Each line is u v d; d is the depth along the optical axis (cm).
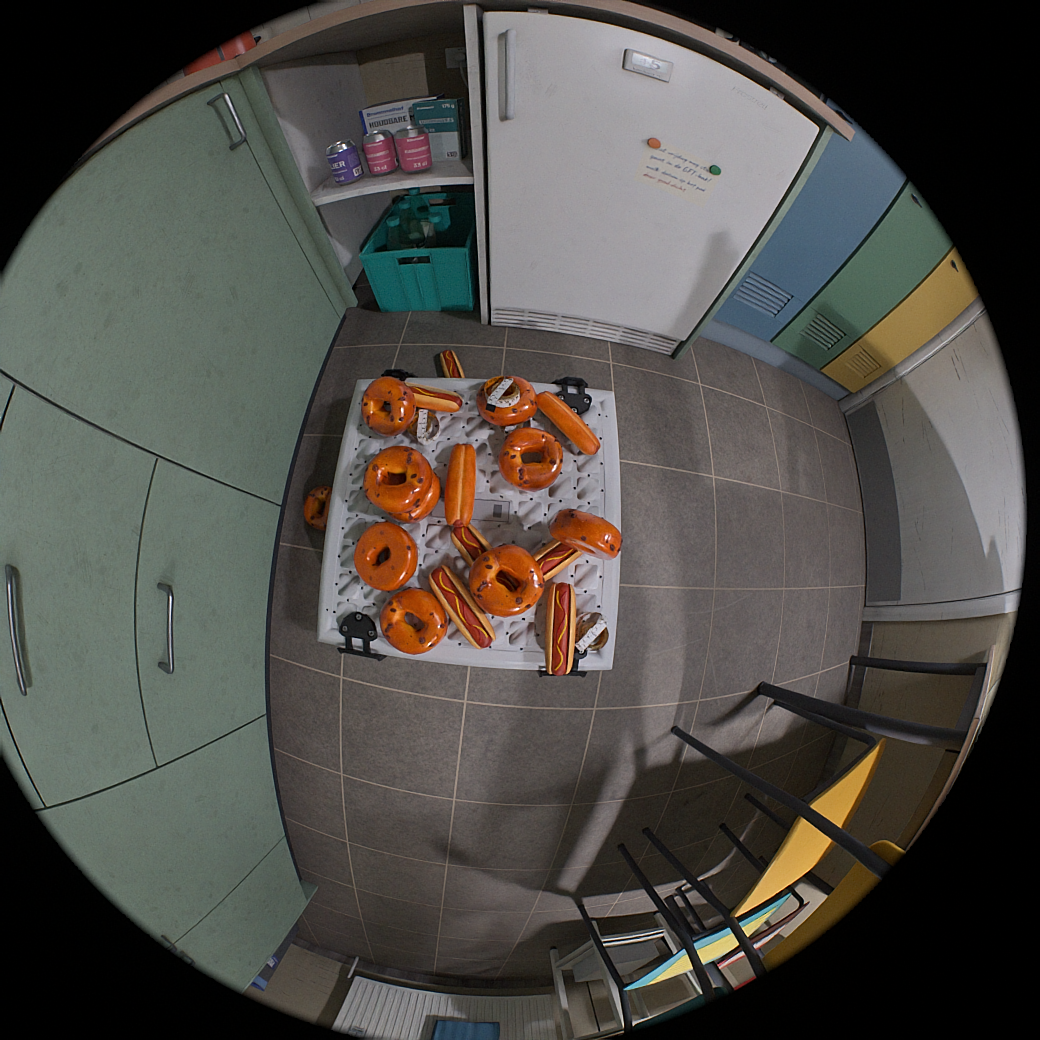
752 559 68.3
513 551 45.4
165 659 29.4
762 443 74.6
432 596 49.0
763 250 40.2
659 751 59.7
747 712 59.7
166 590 29.8
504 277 62.2
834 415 77.0
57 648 9.9
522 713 63.6
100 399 17.1
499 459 51.3
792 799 20.1
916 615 32.1
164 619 30.7
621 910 43.6
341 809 57.6
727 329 74.2
